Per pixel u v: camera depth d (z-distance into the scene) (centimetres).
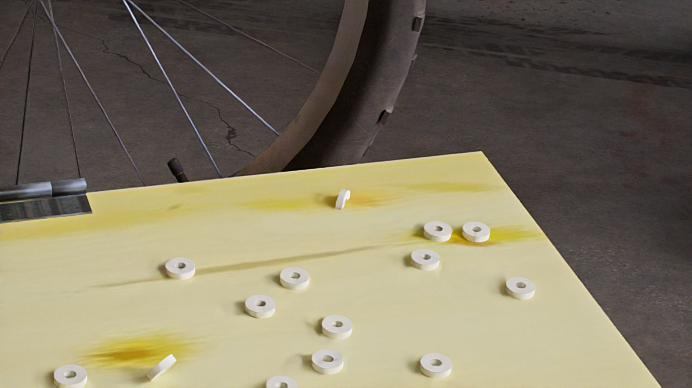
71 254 95.1
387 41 128.1
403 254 97.9
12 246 95.3
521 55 235.1
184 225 98.6
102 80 219.6
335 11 249.4
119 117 208.3
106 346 88.0
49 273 93.3
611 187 195.1
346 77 131.1
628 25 249.1
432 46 237.0
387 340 90.5
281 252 97.0
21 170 192.5
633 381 89.2
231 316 91.2
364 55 129.5
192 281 93.8
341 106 131.9
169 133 204.3
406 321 92.2
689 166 201.6
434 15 249.6
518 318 93.3
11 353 86.8
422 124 210.3
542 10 253.9
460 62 231.5
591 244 181.1
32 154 196.8
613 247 180.6
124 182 190.7
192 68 225.0
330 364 87.6
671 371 157.1
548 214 187.6
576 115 215.3
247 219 99.8
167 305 91.6
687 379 155.9
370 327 91.4
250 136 204.5
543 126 211.4
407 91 220.5
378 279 95.5
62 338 88.3
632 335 163.1
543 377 88.8
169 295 92.4
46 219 98.0
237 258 96.1
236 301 92.5
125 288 92.7
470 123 211.3
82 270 93.8
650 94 223.2
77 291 92.0
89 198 100.3
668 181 197.3
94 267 94.2
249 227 99.0
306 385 86.6
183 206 100.4
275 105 214.1
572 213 188.1
